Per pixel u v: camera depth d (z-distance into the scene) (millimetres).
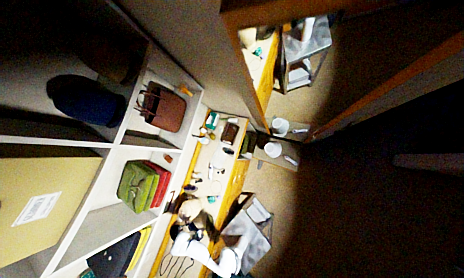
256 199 1835
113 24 521
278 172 1906
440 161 1149
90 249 584
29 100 538
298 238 1689
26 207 428
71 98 466
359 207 1527
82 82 612
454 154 1100
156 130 945
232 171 1257
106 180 775
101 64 495
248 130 1940
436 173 1347
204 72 676
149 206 762
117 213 779
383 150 1535
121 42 608
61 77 572
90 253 574
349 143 1649
